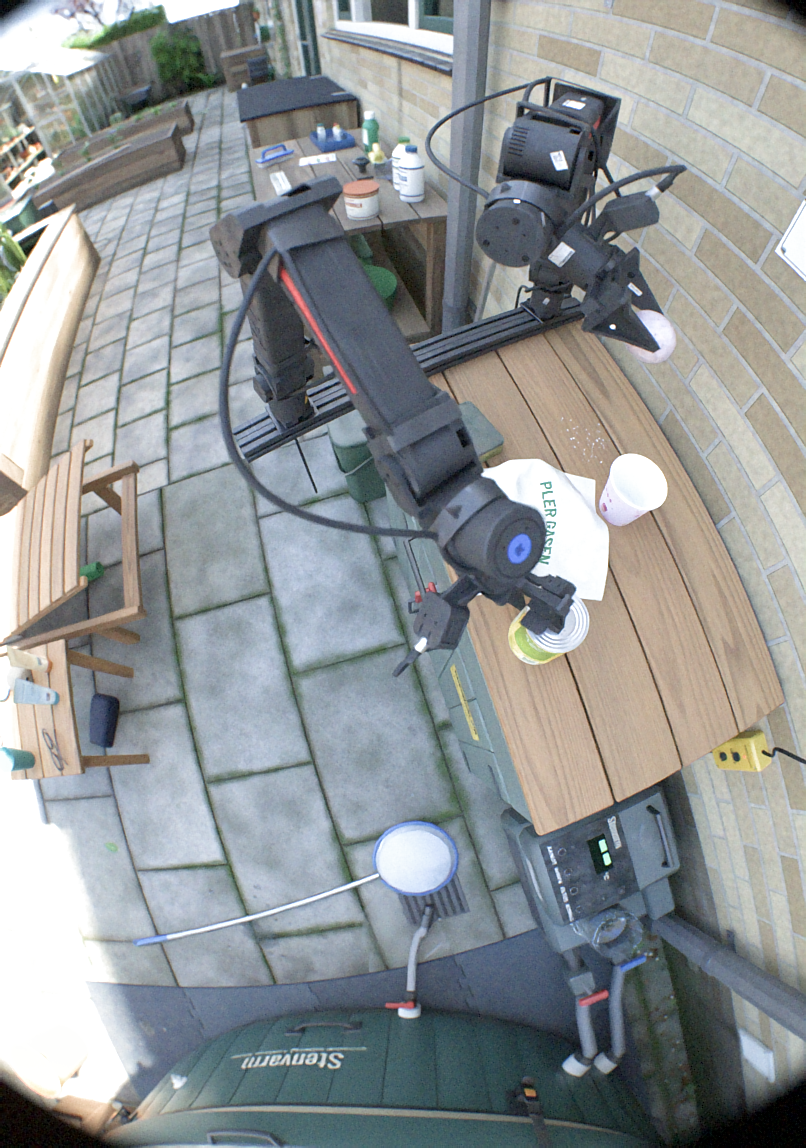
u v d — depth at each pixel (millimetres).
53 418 1898
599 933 799
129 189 3198
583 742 532
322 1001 992
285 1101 498
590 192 464
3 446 1458
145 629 1513
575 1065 651
